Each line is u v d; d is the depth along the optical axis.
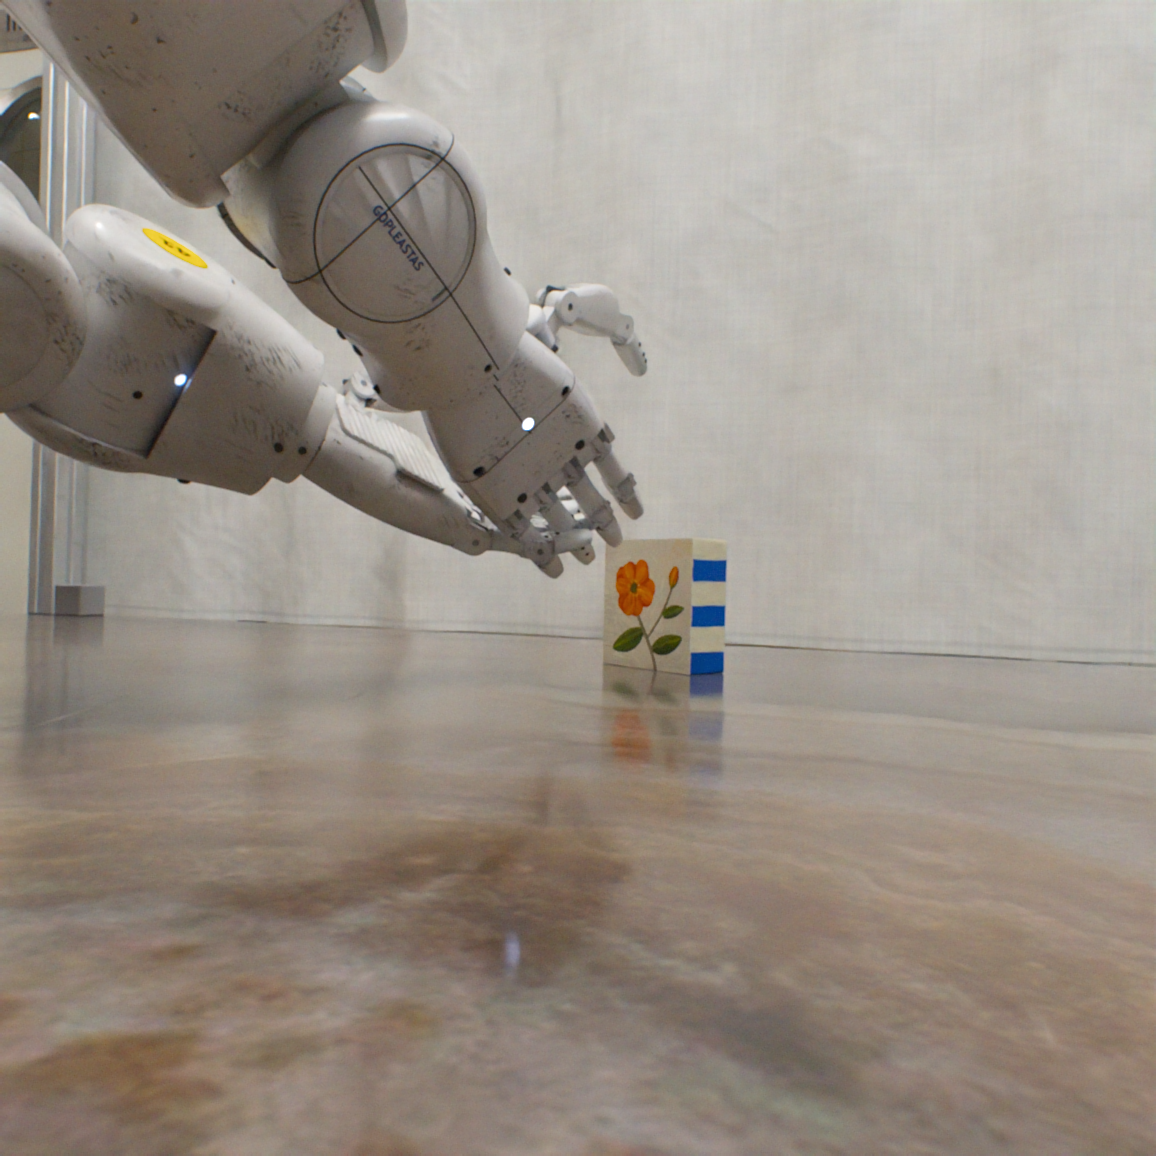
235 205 0.334
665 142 0.885
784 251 0.863
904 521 0.814
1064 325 0.771
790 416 0.857
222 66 0.248
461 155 0.308
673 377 0.882
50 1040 0.108
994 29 0.806
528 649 0.729
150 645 0.672
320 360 0.431
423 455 0.488
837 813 0.226
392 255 0.311
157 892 0.158
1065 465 0.768
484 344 0.358
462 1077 0.102
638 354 0.493
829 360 0.836
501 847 0.189
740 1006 0.121
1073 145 0.771
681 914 0.154
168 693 0.413
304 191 0.286
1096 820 0.227
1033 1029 0.117
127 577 1.125
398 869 0.173
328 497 1.008
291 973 0.127
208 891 0.159
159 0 0.222
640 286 0.886
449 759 0.279
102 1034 0.110
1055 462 0.771
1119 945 0.146
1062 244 0.773
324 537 1.008
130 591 1.121
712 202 0.878
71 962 0.129
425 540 0.954
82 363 0.377
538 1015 0.117
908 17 0.819
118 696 0.399
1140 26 0.769
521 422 0.427
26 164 2.074
